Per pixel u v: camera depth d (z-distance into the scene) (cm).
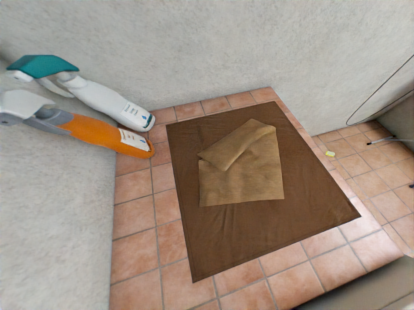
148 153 38.2
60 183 26.7
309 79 59.8
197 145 41.9
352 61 57.4
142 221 31.9
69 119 23.9
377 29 46.4
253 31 35.7
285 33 38.6
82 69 32.3
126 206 33.5
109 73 34.8
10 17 22.8
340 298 25.4
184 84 44.0
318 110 91.7
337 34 43.7
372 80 76.5
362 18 41.2
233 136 40.5
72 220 26.0
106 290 26.1
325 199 34.2
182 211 32.9
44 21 24.2
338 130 150.7
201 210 32.9
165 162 39.2
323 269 27.7
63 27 25.5
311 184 36.1
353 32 44.8
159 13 27.6
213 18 30.8
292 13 34.5
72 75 27.8
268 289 26.2
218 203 31.7
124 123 38.3
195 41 33.9
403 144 141.9
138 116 40.1
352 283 27.8
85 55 30.1
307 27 38.9
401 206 112.6
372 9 39.6
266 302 25.4
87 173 31.8
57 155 28.2
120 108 35.6
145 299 25.6
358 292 25.5
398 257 28.6
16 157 23.1
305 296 25.8
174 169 38.1
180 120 46.9
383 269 28.7
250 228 31.1
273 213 32.7
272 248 29.3
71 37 27.0
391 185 121.1
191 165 38.7
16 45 25.8
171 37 31.7
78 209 27.5
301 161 39.3
